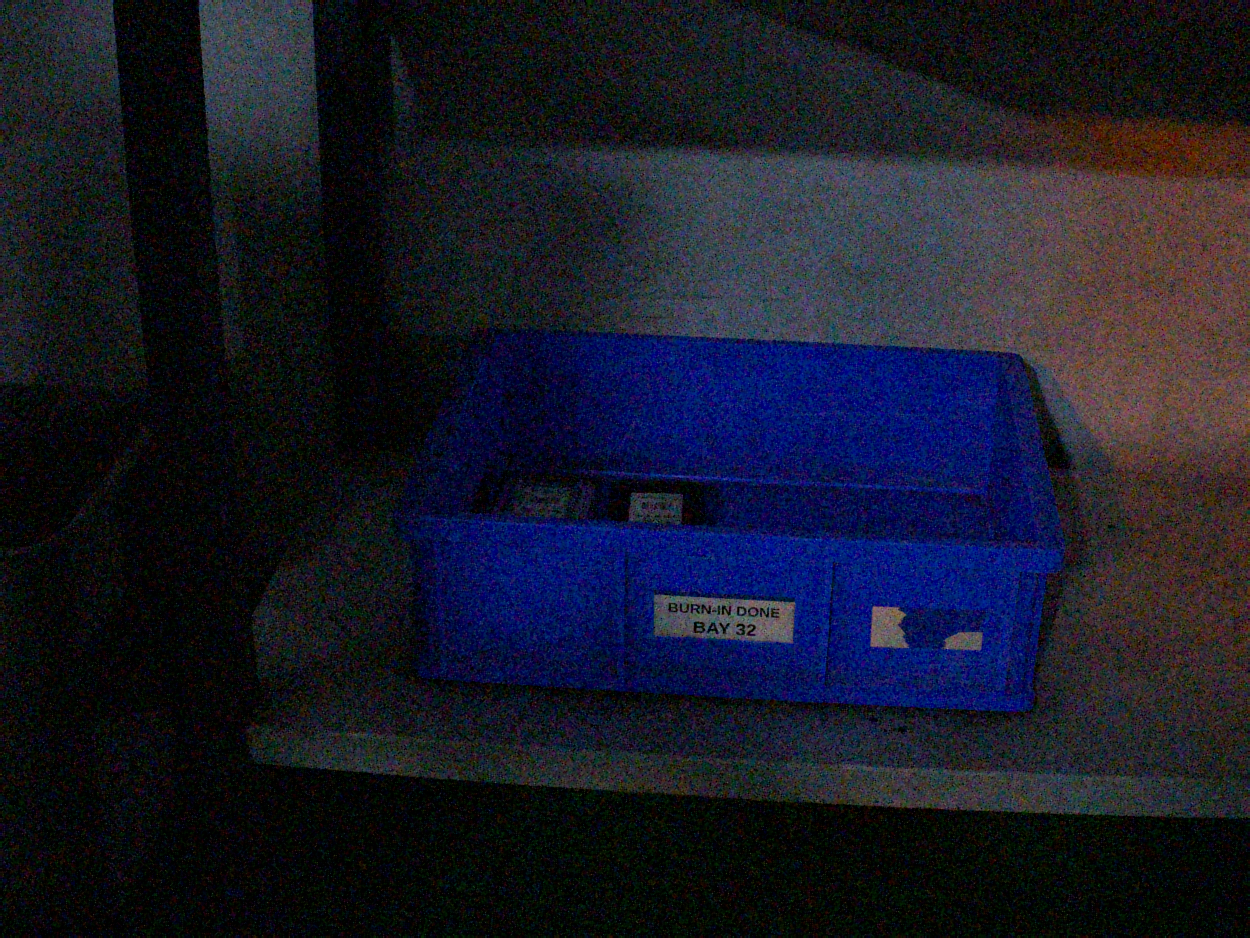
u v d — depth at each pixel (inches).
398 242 55.85
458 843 57.95
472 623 44.30
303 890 55.65
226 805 44.35
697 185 54.04
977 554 41.67
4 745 49.42
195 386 39.23
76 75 54.44
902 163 53.04
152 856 56.93
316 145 54.71
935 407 52.53
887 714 43.81
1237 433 55.61
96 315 58.05
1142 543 51.45
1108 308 54.29
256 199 55.69
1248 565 50.25
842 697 43.77
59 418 55.63
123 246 56.86
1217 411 55.36
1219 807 41.41
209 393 39.36
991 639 42.97
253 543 61.23
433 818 59.12
